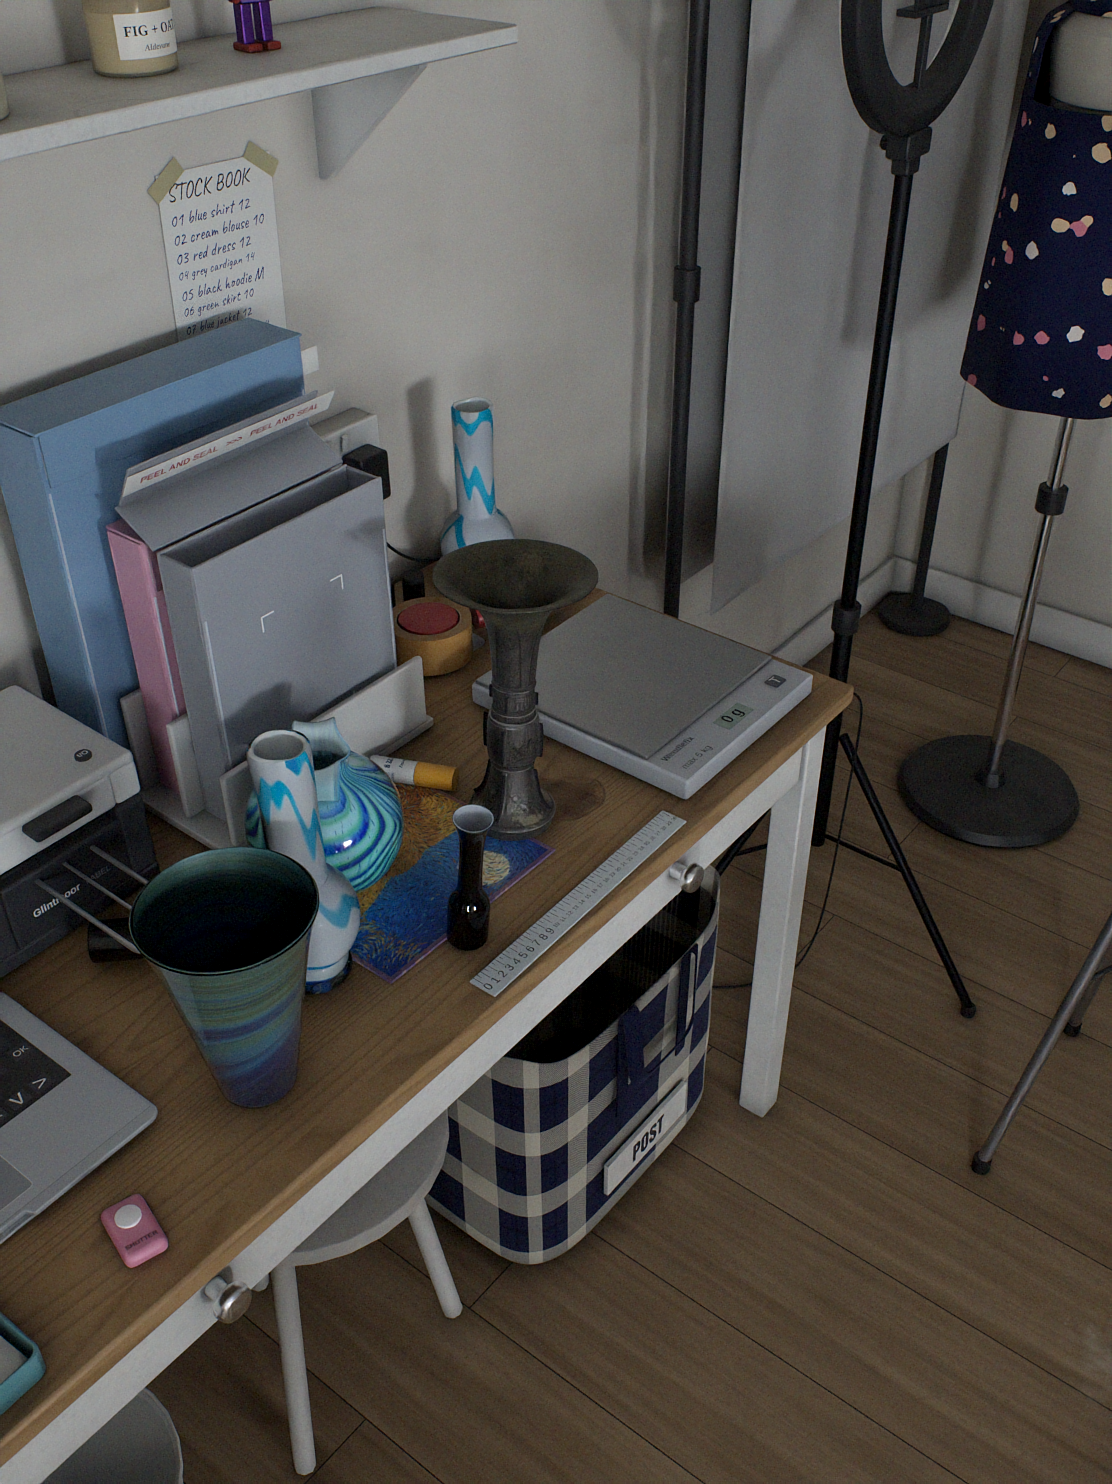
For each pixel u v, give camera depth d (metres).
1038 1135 2.030
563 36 1.747
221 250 1.458
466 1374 1.739
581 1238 1.877
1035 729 2.852
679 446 2.102
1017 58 2.447
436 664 1.658
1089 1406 1.698
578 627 1.694
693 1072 1.978
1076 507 2.924
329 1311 1.810
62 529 1.292
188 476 1.327
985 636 3.144
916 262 2.420
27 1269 1.029
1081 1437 1.667
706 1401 1.709
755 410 2.160
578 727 1.529
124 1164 1.105
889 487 3.098
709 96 1.931
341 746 1.304
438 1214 1.929
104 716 1.414
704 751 1.496
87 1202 1.076
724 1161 1.998
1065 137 1.844
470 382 1.851
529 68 1.720
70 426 1.253
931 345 2.606
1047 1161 1.992
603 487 2.195
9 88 1.163
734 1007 2.239
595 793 1.488
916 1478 1.630
